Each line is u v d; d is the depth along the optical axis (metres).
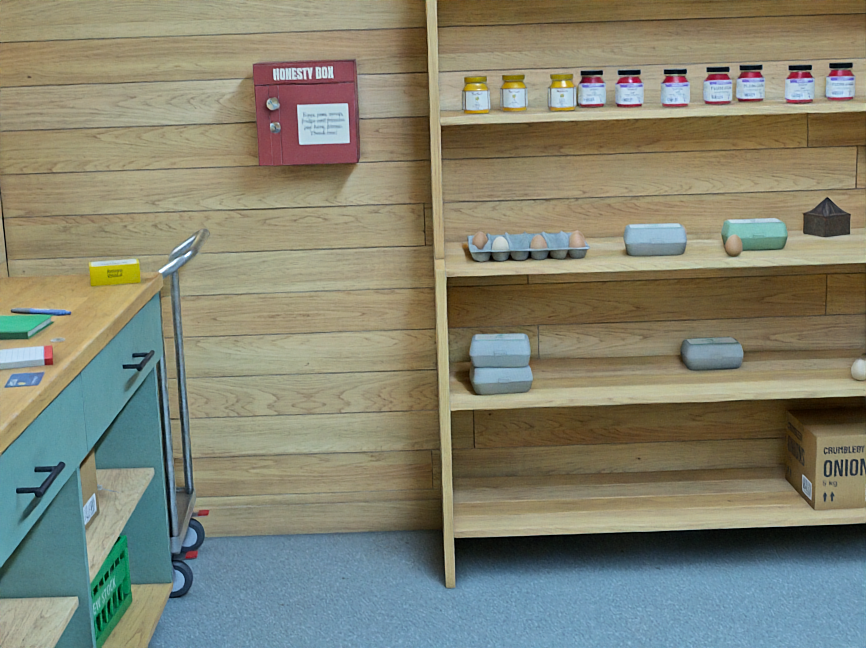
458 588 3.526
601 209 3.765
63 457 2.331
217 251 3.778
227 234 3.768
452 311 3.821
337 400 3.871
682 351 3.697
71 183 3.734
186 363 3.845
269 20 3.648
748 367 3.669
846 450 3.518
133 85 3.679
